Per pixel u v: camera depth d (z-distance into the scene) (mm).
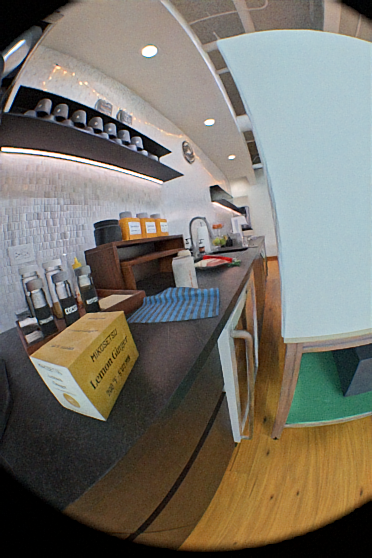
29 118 192
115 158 727
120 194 896
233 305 434
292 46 167
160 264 1037
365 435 222
